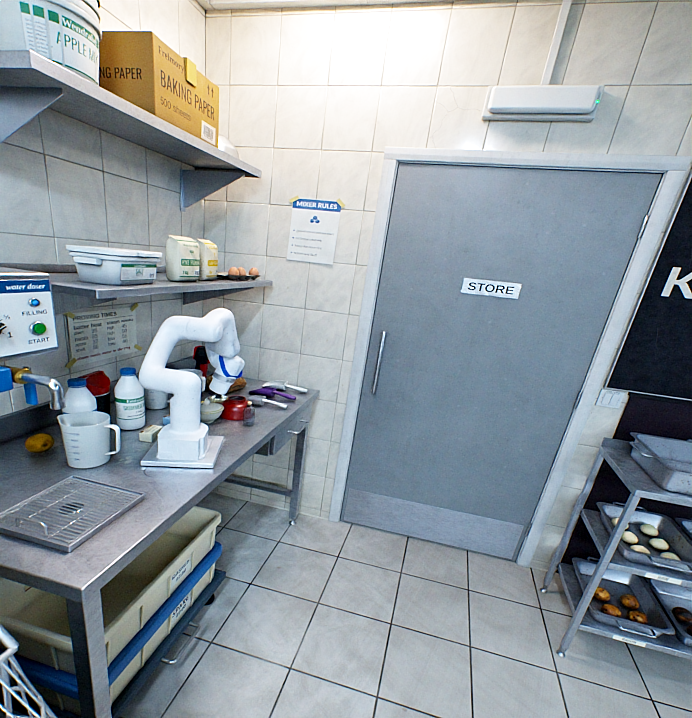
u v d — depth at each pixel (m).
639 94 1.358
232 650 1.455
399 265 1.725
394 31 1.471
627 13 1.304
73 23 0.884
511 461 1.875
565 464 1.800
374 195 1.661
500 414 1.819
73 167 1.225
